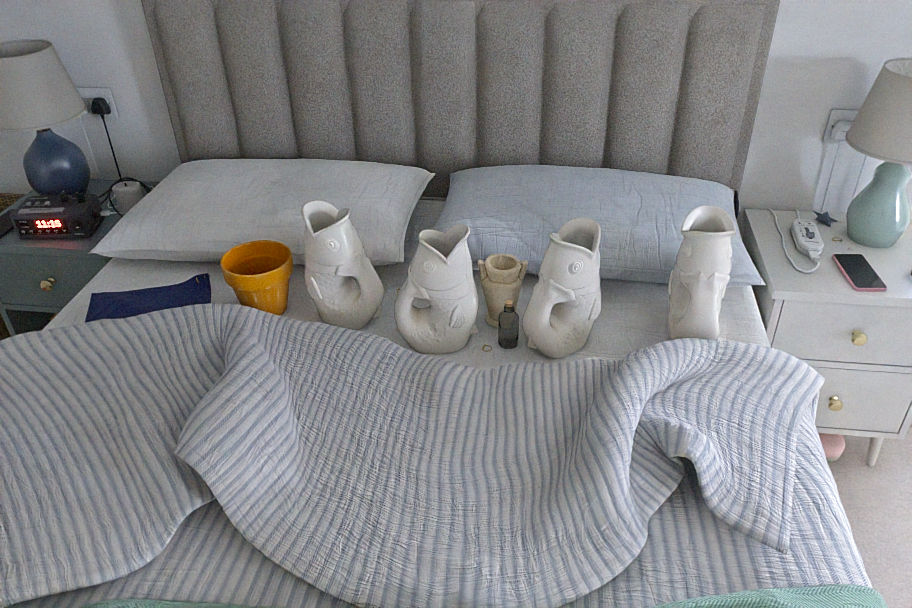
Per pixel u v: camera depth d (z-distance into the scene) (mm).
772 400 1242
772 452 1150
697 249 1372
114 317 1586
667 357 1238
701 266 1374
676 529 1080
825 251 1828
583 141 1936
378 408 1245
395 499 1087
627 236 1563
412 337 1443
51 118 1936
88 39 2059
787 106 1895
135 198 2051
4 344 1399
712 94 1821
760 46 1767
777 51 1825
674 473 1125
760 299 1845
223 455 1077
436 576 977
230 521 1105
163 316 1458
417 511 1066
